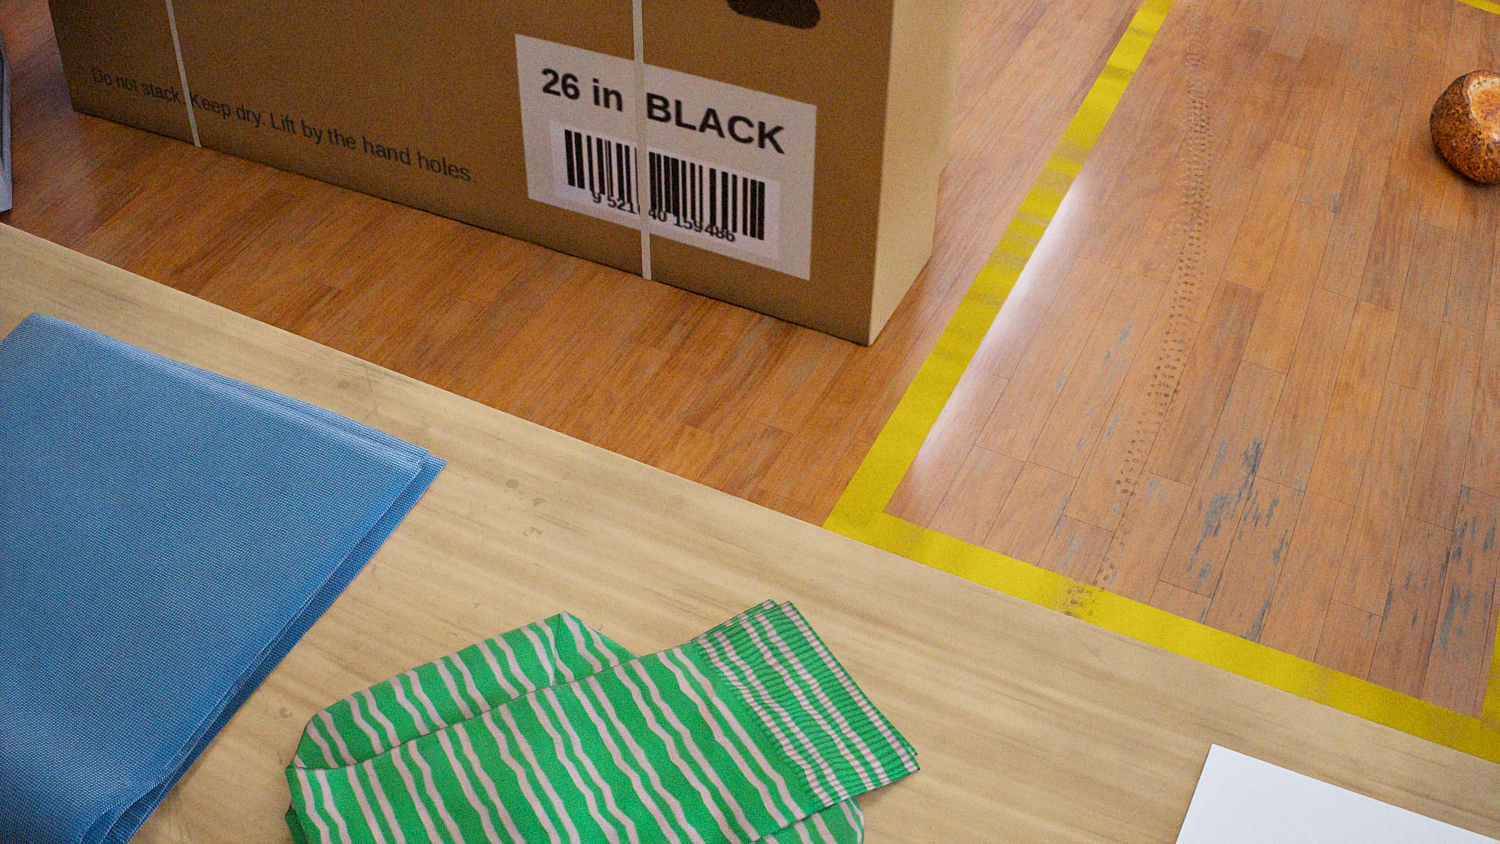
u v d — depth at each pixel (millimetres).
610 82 1811
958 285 1994
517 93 1887
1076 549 1660
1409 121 2357
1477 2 2725
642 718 449
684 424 1797
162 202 2131
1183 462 1761
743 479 1733
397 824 418
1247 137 2289
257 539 499
